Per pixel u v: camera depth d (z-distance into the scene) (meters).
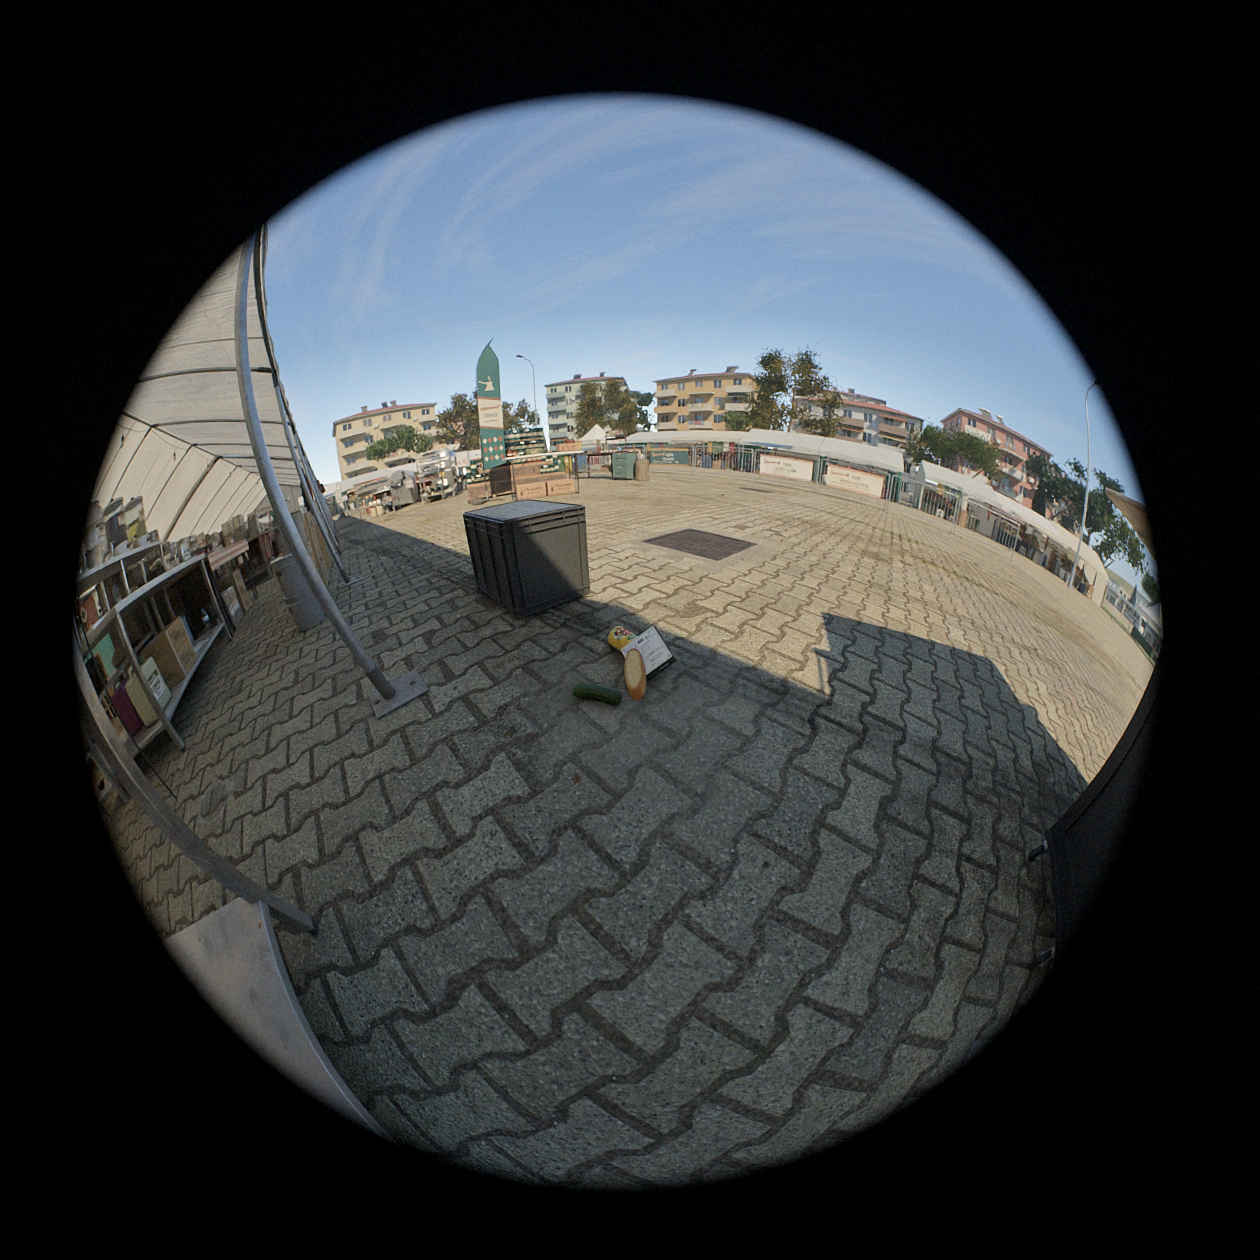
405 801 0.611
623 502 4.234
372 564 2.481
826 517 3.927
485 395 4.577
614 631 1.106
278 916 0.209
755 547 2.278
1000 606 1.517
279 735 0.714
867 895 0.378
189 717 0.641
